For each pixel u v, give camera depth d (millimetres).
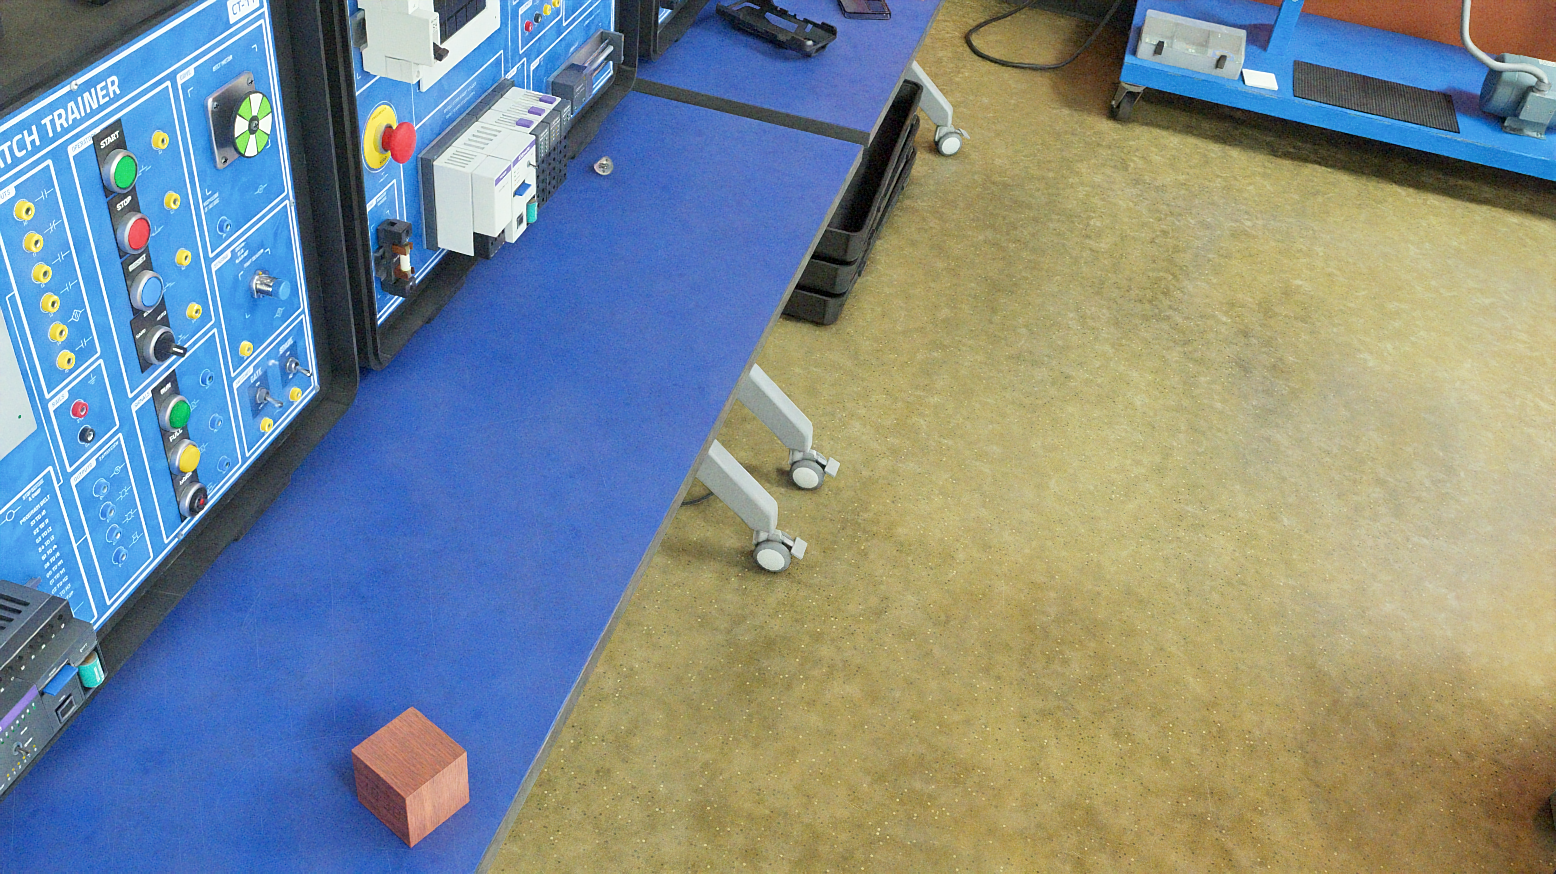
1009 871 1929
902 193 3337
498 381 1435
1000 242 3216
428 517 1273
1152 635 2309
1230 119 3864
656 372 1476
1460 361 3056
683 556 2323
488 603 1202
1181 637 2313
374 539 1245
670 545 2339
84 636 940
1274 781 2104
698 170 1813
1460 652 2361
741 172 1821
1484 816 2098
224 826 1010
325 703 1103
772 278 1638
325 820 1023
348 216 1269
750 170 1828
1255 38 3838
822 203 1783
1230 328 3050
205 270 1094
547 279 1585
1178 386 2860
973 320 2958
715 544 2354
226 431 1186
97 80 918
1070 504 2538
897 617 2273
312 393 1316
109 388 1016
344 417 1366
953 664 2209
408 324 1451
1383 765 2152
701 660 2156
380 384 1411
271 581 1194
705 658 2160
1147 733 2147
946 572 2366
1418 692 2279
